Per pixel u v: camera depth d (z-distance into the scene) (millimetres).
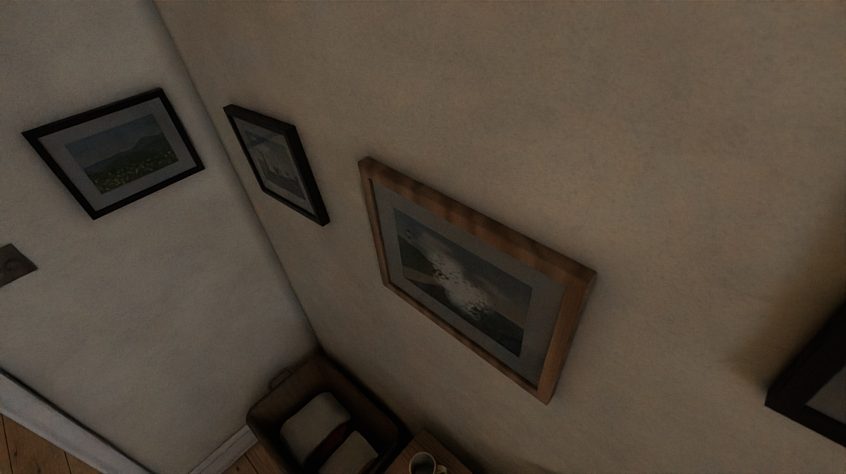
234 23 733
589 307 490
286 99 753
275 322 1633
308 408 1763
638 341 464
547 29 343
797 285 315
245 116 880
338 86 609
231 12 718
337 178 784
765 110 270
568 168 403
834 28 229
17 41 828
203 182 1212
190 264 1278
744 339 371
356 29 511
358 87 575
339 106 638
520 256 491
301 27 593
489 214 526
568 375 600
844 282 292
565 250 467
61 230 1000
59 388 1132
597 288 464
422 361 1014
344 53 555
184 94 1087
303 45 615
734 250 334
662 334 435
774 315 340
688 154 319
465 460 1228
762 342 360
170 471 1524
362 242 869
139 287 1189
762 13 246
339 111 646
